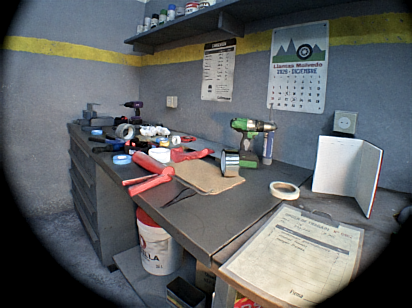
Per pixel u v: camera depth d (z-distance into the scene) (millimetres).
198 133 1479
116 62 1964
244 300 634
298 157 961
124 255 1120
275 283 295
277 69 1040
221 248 392
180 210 519
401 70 668
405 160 652
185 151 1079
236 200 595
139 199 578
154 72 1940
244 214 521
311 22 913
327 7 860
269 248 385
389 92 700
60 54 1585
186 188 644
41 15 1425
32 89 1450
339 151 640
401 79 669
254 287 289
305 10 934
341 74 829
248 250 378
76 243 1306
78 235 1400
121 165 801
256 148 1130
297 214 519
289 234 432
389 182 688
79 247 1272
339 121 792
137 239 1237
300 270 323
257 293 276
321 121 889
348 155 631
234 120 888
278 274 316
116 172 725
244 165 884
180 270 1061
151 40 1718
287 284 292
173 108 1709
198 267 938
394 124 687
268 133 944
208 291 911
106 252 1079
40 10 1411
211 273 899
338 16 829
